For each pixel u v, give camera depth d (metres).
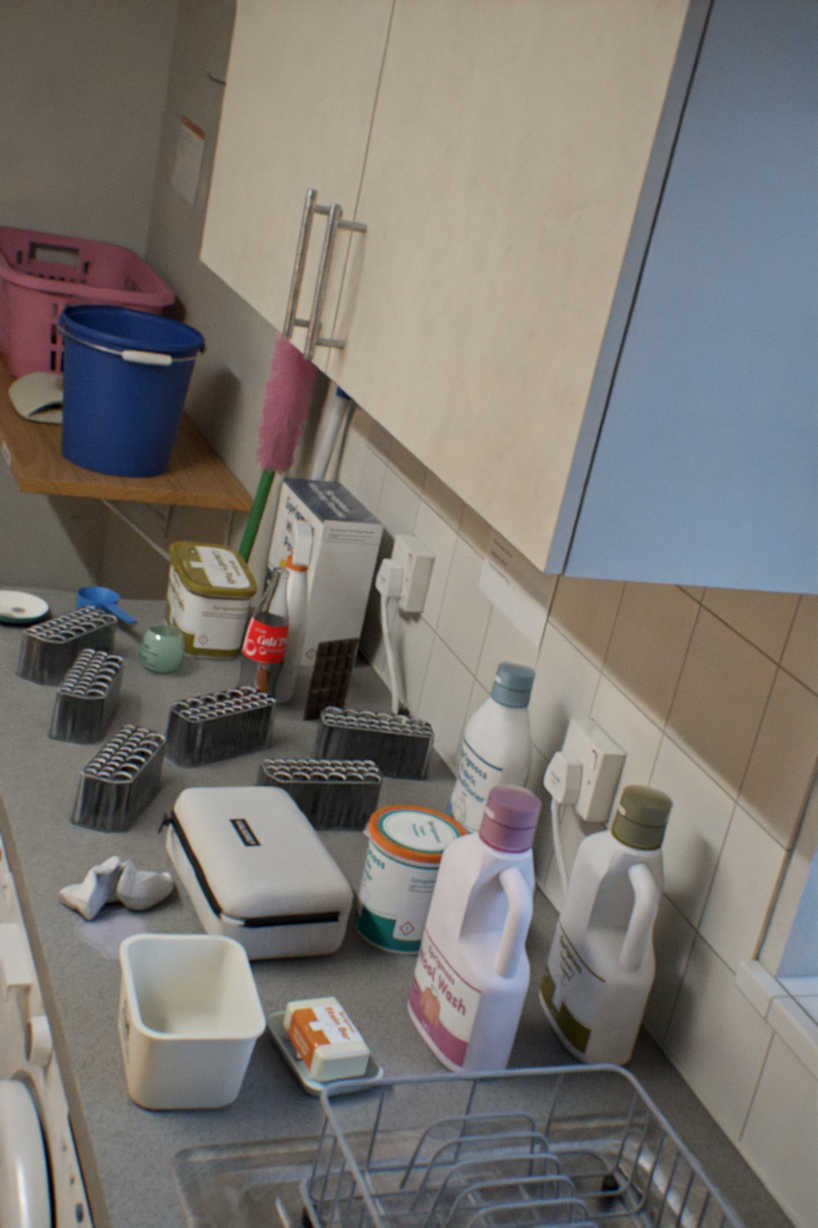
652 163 1.226
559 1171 1.380
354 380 1.766
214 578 2.378
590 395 1.287
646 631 1.778
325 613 2.421
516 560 2.072
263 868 1.693
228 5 3.455
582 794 1.830
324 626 2.430
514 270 1.420
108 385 2.998
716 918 1.630
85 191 3.937
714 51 1.206
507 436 1.414
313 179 1.924
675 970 1.693
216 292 3.444
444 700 2.256
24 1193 1.681
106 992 1.594
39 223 3.930
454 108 1.557
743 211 1.268
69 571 4.310
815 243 1.302
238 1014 1.516
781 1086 1.524
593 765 1.808
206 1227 1.329
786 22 1.218
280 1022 1.592
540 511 1.350
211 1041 1.422
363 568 2.415
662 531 1.363
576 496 1.321
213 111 3.528
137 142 3.934
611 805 1.827
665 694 1.736
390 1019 1.648
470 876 1.553
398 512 2.445
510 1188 1.460
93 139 3.897
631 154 1.247
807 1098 1.489
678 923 1.692
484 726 1.895
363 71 1.788
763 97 1.235
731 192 1.258
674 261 1.264
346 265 1.807
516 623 2.063
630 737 1.797
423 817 1.792
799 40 1.227
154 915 1.734
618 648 1.831
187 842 1.764
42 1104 1.767
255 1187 1.393
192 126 3.674
